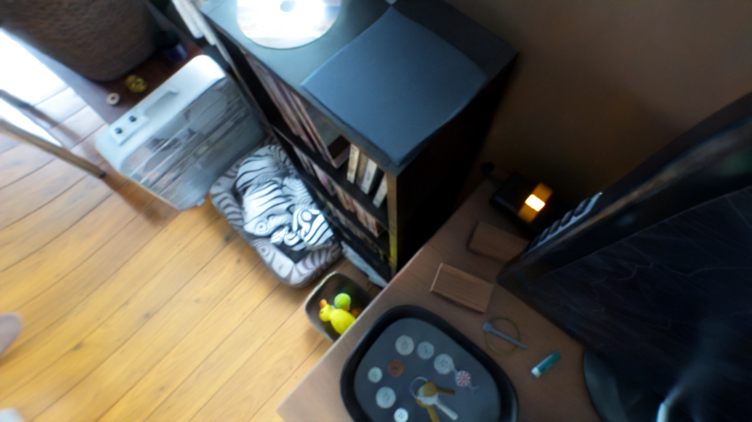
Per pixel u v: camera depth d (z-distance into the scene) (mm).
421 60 412
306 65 415
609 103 441
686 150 165
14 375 1677
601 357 442
